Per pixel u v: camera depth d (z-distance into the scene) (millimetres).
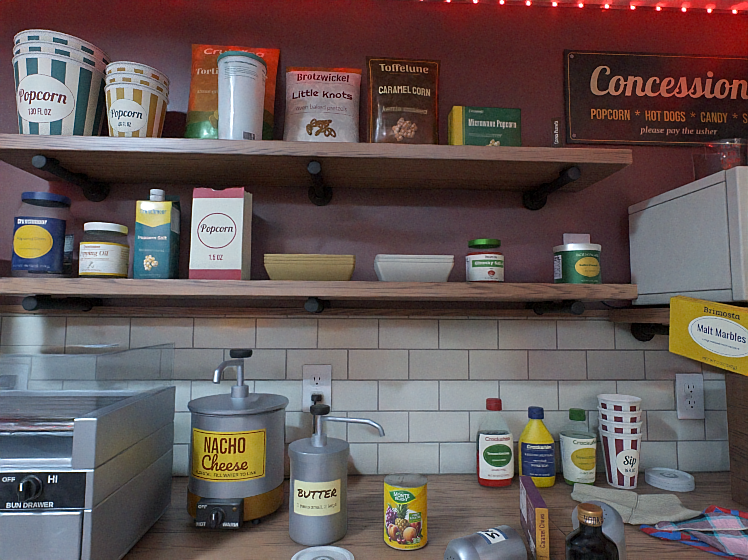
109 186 1188
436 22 1268
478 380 1183
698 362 1215
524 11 1283
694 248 968
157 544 802
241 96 1010
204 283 941
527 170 1060
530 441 1087
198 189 1003
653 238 1099
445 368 1181
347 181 1159
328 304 1182
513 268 1222
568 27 1286
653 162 1266
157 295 959
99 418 659
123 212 1184
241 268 993
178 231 1089
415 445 1162
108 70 1029
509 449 1083
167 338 1153
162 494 886
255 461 882
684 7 1304
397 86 1136
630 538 836
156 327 1154
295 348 1167
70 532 635
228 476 863
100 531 665
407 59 1173
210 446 871
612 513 660
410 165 1031
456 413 1173
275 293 947
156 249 1024
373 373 1171
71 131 1017
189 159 1001
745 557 756
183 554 769
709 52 1301
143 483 803
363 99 1240
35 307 939
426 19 1267
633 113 1267
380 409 1165
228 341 1160
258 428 890
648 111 1269
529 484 850
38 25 1213
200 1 1240
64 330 1143
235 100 1007
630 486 1074
